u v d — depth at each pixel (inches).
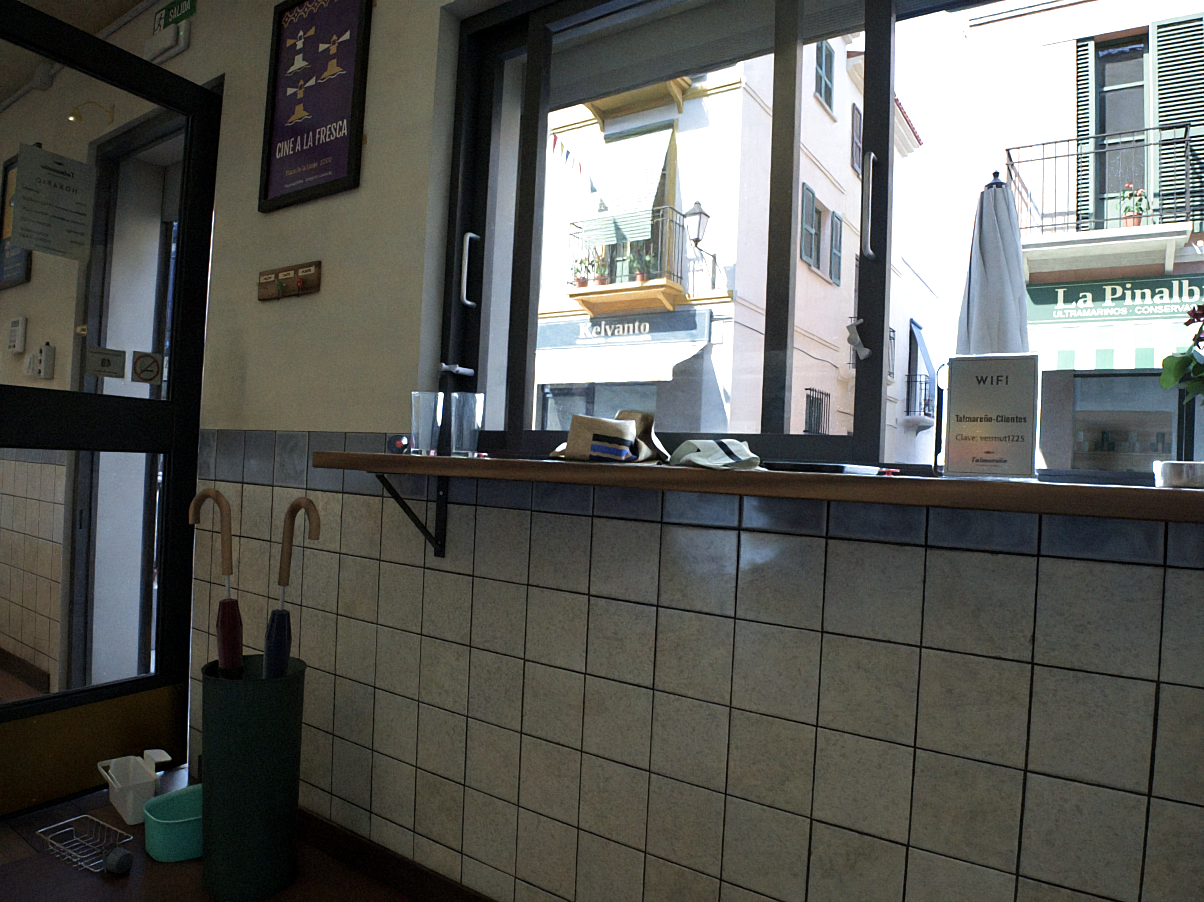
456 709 64.61
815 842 47.11
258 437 82.52
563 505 59.02
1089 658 39.30
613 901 55.23
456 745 64.49
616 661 55.83
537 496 60.47
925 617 44.06
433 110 68.90
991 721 41.84
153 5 102.27
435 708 66.02
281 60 82.53
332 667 74.10
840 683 46.68
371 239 73.02
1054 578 40.40
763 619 49.65
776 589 49.23
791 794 48.12
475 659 63.58
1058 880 39.55
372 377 72.13
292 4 81.09
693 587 52.56
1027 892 40.36
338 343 75.23
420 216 69.26
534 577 60.36
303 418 78.02
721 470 41.40
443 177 70.27
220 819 63.88
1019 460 36.22
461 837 63.86
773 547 49.45
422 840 66.46
